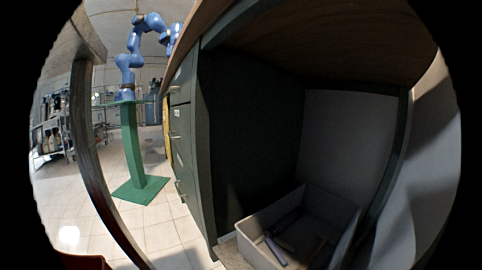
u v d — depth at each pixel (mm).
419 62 90
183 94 379
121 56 563
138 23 502
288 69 489
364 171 478
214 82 339
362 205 479
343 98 524
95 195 134
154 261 398
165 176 1206
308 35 215
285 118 570
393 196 316
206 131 322
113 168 1155
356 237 443
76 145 104
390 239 181
